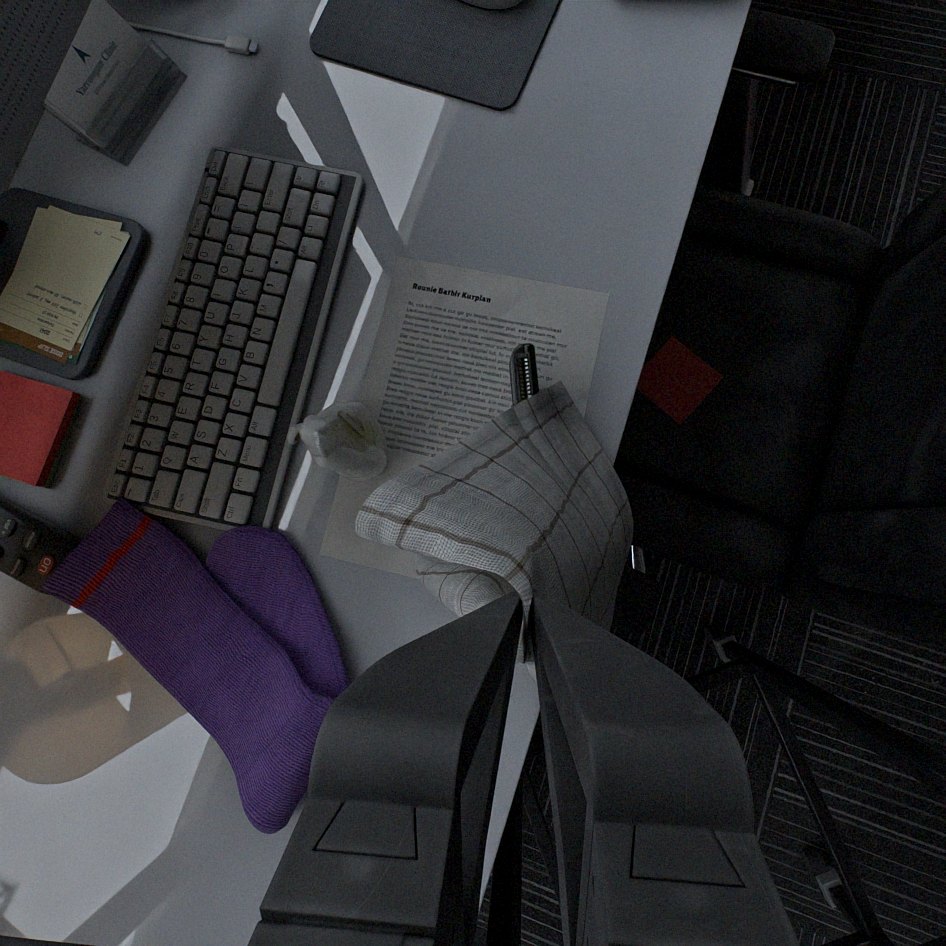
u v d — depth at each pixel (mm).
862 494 450
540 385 368
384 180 402
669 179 383
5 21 299
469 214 392
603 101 397
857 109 1173
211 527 364
